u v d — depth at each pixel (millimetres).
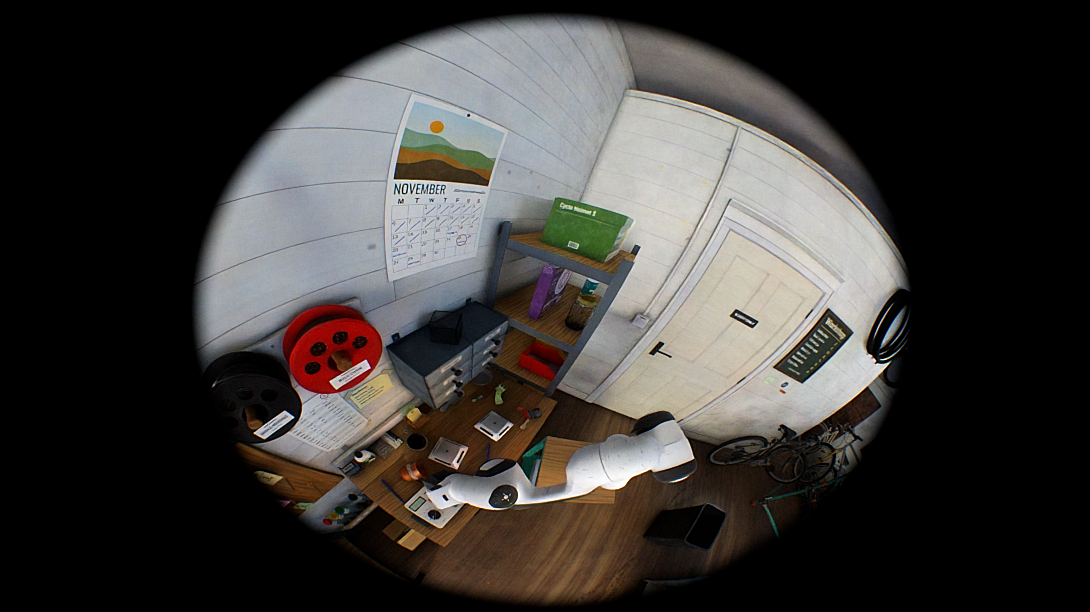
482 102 256
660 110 619
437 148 283
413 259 425
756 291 927
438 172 331
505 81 232
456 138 296
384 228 314
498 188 526
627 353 1502
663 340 1336
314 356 204
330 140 112
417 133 222
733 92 286
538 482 666
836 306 626
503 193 558
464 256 586
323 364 224
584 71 325
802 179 457
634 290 1262
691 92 453
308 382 196
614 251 732
